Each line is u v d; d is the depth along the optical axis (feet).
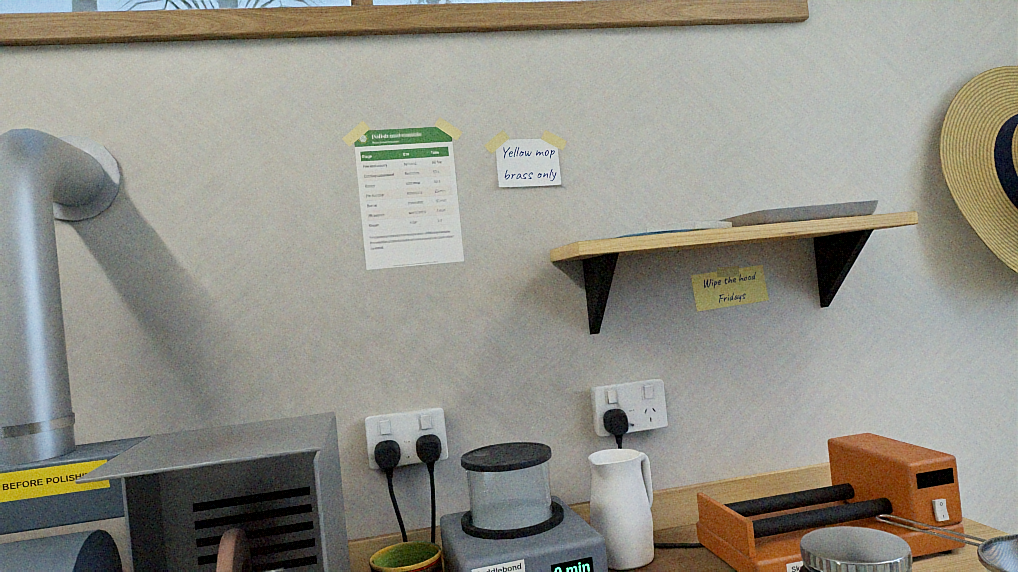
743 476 3.765
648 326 3.714
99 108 3.245
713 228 3.359
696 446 3.745
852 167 3.969
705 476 3.750
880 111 4.013
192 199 3.309
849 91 3.979
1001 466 4.095
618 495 3.184
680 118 3.782
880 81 4.018
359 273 3.443
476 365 3.538
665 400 3.720
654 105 3.757
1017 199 3.845
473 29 3.547
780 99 3.897
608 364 3.667
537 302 3.606
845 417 3.915
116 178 3.226
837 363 3.916
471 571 2.521
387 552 2.969
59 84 3.217
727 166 3.826
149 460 2.299
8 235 2.498
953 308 4.065
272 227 3.373
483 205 3.568
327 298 3.411
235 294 3.333
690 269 3.768
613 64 3.720
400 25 3.457
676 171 3.769
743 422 3.800
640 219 3.723
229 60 3.358
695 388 3.754
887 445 3.253
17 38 3.136
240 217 3.347
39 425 2.509
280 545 2.892
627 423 3.503
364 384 3.432
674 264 3.752
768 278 3.852
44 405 2.531
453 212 3.535
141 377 3.246
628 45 3.739
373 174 3.466
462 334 3.529
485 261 3.562
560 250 3.403
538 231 3.618
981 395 4.083
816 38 3.950
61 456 2.542
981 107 4.022
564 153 3.656
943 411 4.033
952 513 2.985
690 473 3.734
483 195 3.569
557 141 3.645
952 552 3.026
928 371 4.022
